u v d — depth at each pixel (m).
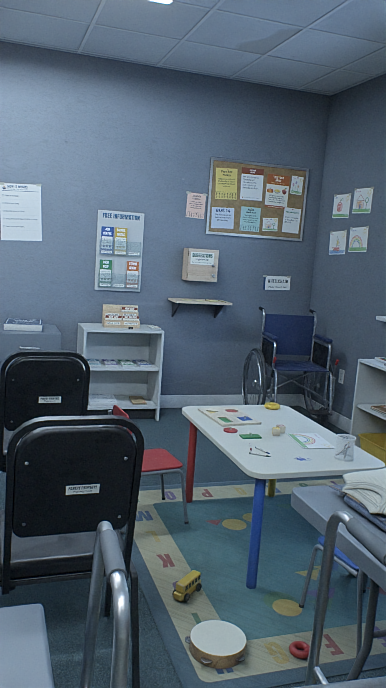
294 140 5.202
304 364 4.985
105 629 2.193
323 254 5.305
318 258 5.385
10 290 4.693
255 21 3.684
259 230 5.230
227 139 5.019
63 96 4.573
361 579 2.115
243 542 2.908
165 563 2.665
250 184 5.133
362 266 4.745
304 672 2.032
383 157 4.514
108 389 5.039
